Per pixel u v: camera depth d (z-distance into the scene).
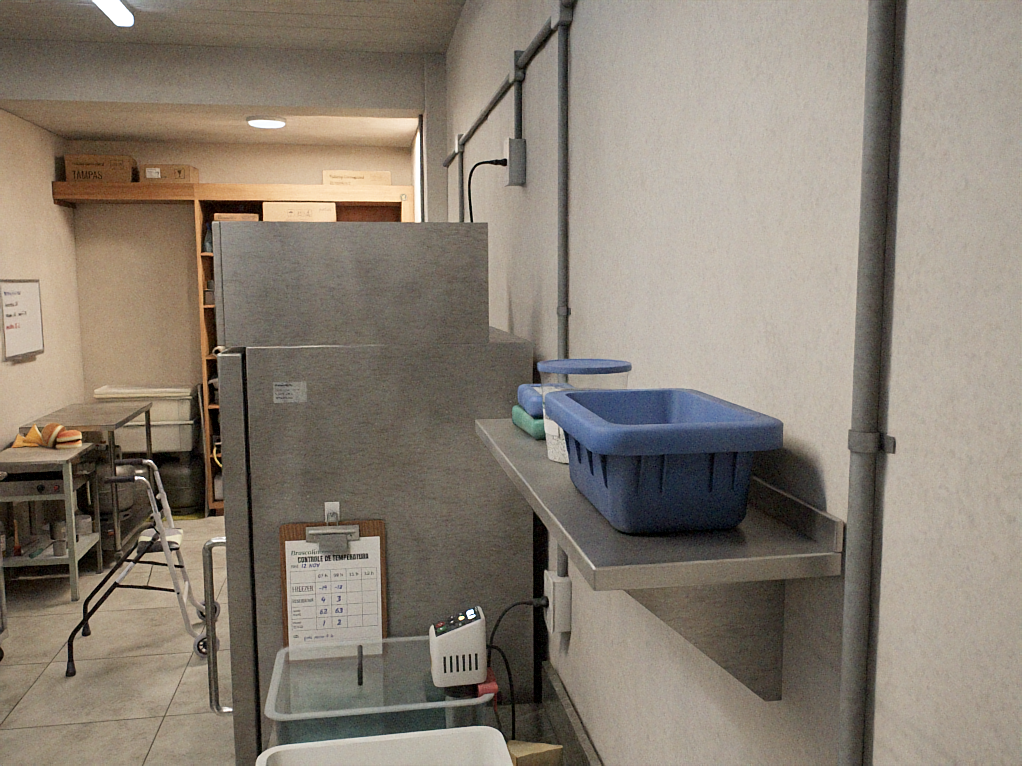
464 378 1.996
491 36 2.809
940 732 0.676
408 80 4.254
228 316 1.895
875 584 0.758
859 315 0.731
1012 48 0.585
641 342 1.377
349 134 6.654
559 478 1.098
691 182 1.154
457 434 2.008
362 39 3.987
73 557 5.103
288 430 1.944
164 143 6.978
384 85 4.238
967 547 0.641
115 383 7.123
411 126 6.312
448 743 1.607
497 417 2.019
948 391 0.657
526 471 1.138
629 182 1.418
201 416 6.755
